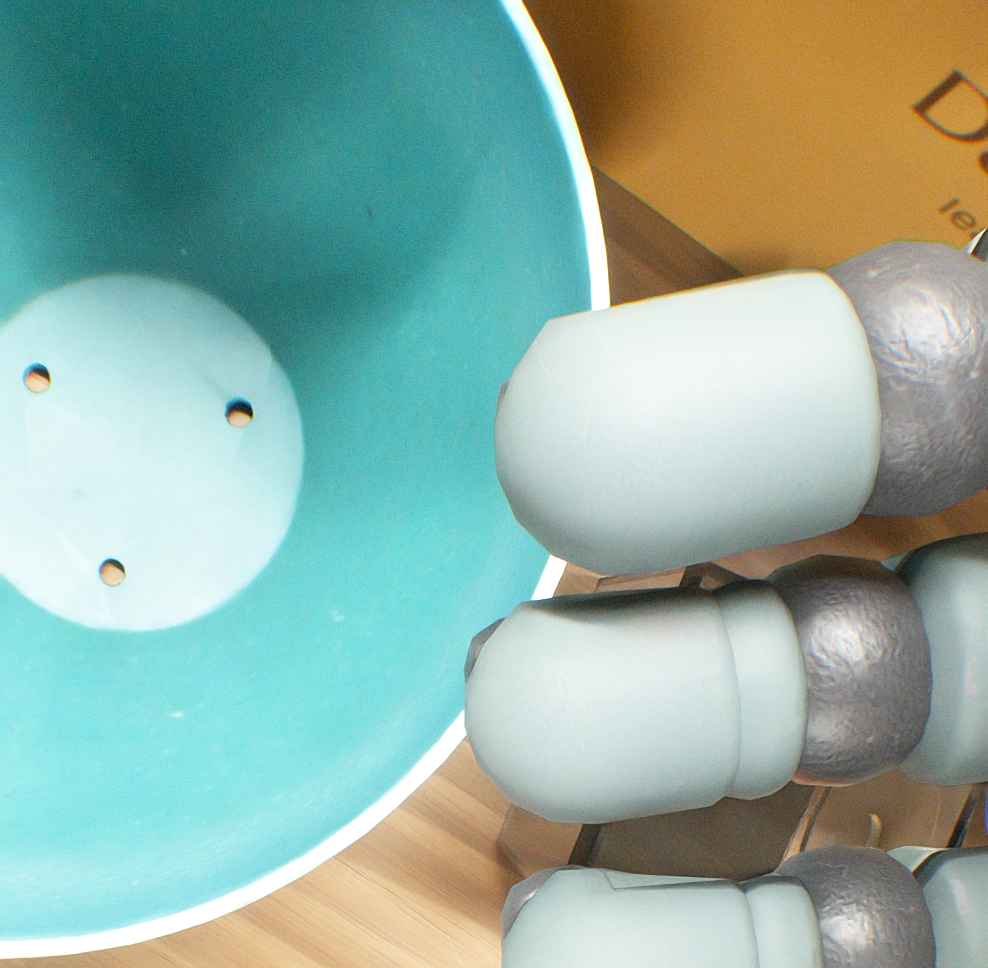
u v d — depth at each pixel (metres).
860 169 0.194
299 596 0.248
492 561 0.187
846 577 0.059
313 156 0.201
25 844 0.199
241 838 0.189
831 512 0.051
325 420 0.246
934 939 0.063
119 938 0.161
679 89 0.203
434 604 0.206
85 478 0.251
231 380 0.249
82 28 0.182
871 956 0.062
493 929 0.294
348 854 0.285
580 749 0.058
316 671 0.230
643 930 0.062
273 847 0.177
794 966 0.062
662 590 0.060
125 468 0.251
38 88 0.194
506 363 0.187
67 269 0.235
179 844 0.196
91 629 0.258
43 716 0.236
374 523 0.235
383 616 0.223
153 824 0.206
